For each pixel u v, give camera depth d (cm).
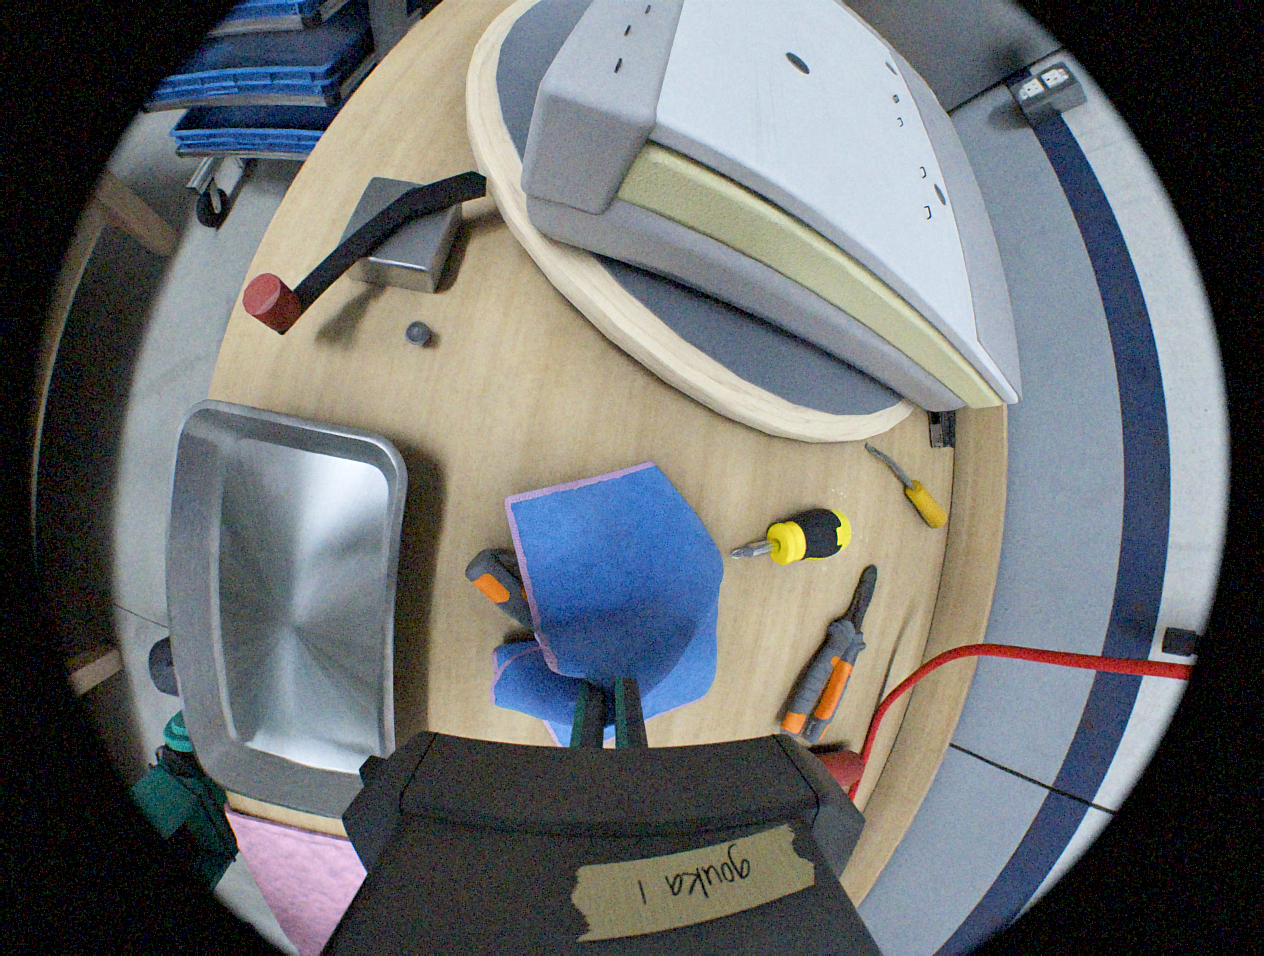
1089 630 21.0
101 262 39.9
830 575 31.0
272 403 15.9
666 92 9.2
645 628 16.7
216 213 57.2
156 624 52.8
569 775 6.1
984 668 32.3
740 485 27.1
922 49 28.9
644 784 5.9
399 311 18.8
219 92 26.1
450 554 19.8
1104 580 20.9
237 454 14.2
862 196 13.0
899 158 15.6
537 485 21.7
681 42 9.7
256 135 41.5
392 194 15.7
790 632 29.1
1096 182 18.7
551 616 19.0
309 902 11.5
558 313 22.4
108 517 47.1
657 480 23.3
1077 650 21.6
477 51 16.0
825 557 25.9
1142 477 18.2
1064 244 26.1
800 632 29.6
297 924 10.0
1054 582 26.9
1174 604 12.0
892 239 13.7
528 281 21.7
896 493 35.4
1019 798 20.0
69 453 38.8
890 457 35.0
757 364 22.5
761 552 25.5
